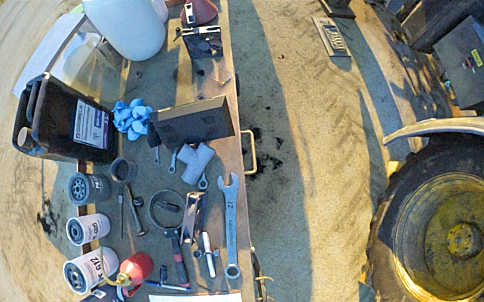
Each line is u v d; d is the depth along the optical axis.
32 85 0.238
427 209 0.874
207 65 0.555
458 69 0.629
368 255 1.110
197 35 0.474
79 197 0.362
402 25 0.954
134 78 0.546
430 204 0.854
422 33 0.798
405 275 0.705
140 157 0.488
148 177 0.476
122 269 0.337
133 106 0.471
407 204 0.937
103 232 0.397
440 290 0.487
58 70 1.364
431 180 0.793
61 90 0.274
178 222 0.452
